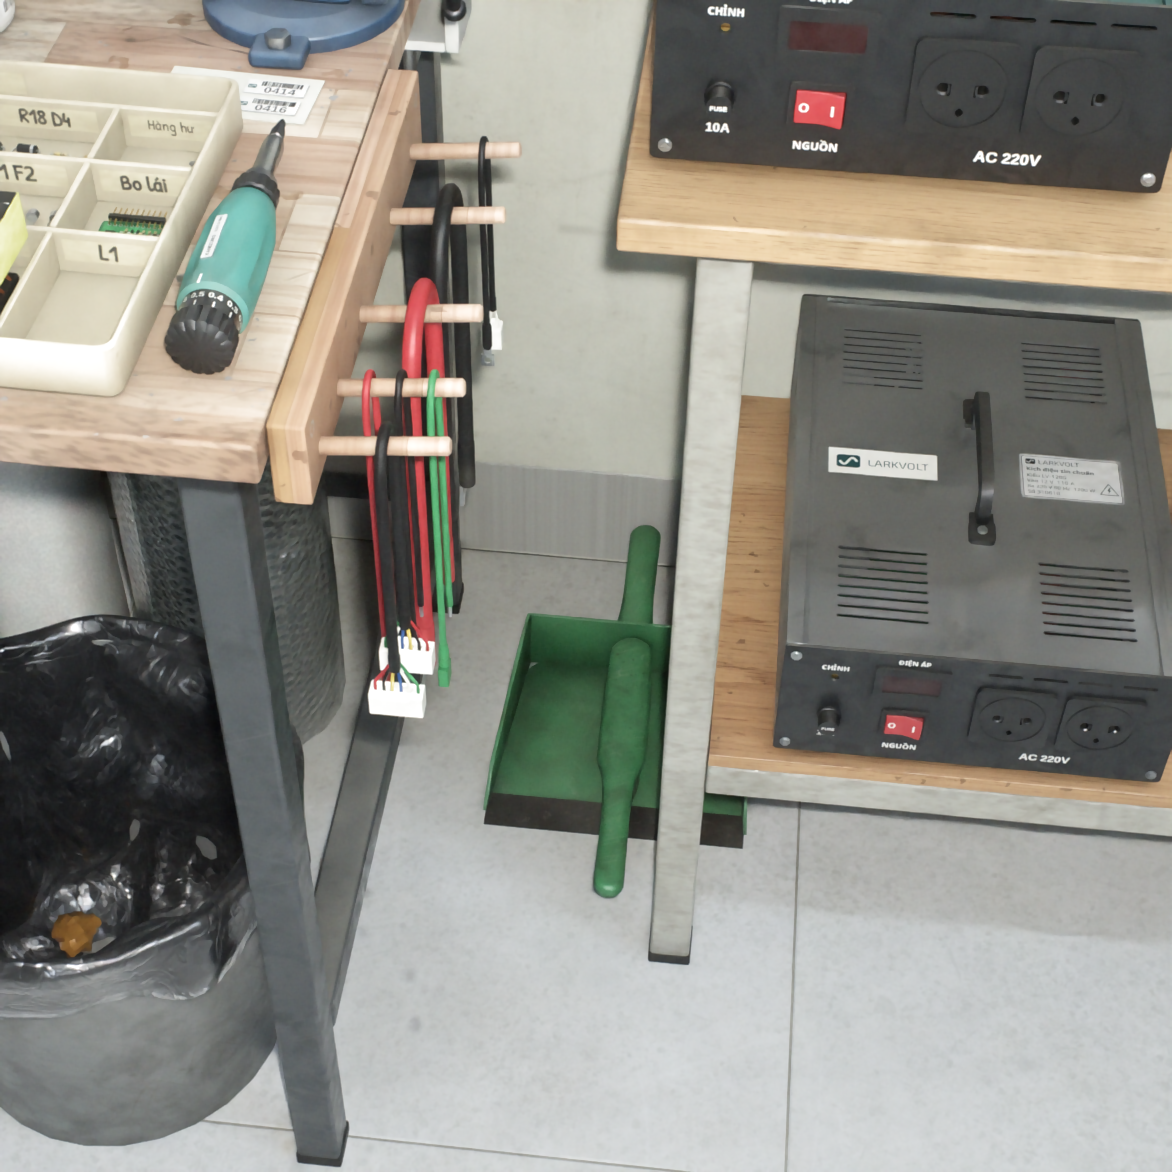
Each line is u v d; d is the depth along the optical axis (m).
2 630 1.604
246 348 0.806
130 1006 1.226
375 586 1.763
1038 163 0.965
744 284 1.030
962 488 1.341
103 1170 1.357
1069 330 1.467
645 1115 1.394
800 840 1.569
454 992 1.463
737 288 1.032
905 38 0.925
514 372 1.645
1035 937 1.506
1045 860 1.558
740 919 1.514
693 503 1.145
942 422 1.390
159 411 0.777
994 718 1.255
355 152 0.911
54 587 1.563
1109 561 1.292
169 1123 1.360
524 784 1.599
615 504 1.737
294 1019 1.229
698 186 0.983
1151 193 0.985
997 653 1.232
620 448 1.693
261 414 0.777
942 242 0.953
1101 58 0.918
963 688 1.240
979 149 0.963
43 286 0.818
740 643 1.377
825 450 1.367
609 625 1.654
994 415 1.396
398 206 0.941
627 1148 1.375
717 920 1.513
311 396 0.787
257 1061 1.398
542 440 1.696
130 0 1.006
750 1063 1.425
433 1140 1.377
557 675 1.684
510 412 1.677
